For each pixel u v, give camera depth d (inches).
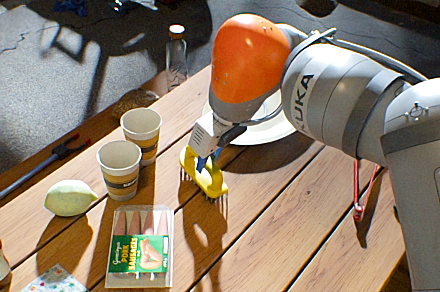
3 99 102.37
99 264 42.32
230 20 35.03
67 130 97.34
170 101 57.60
